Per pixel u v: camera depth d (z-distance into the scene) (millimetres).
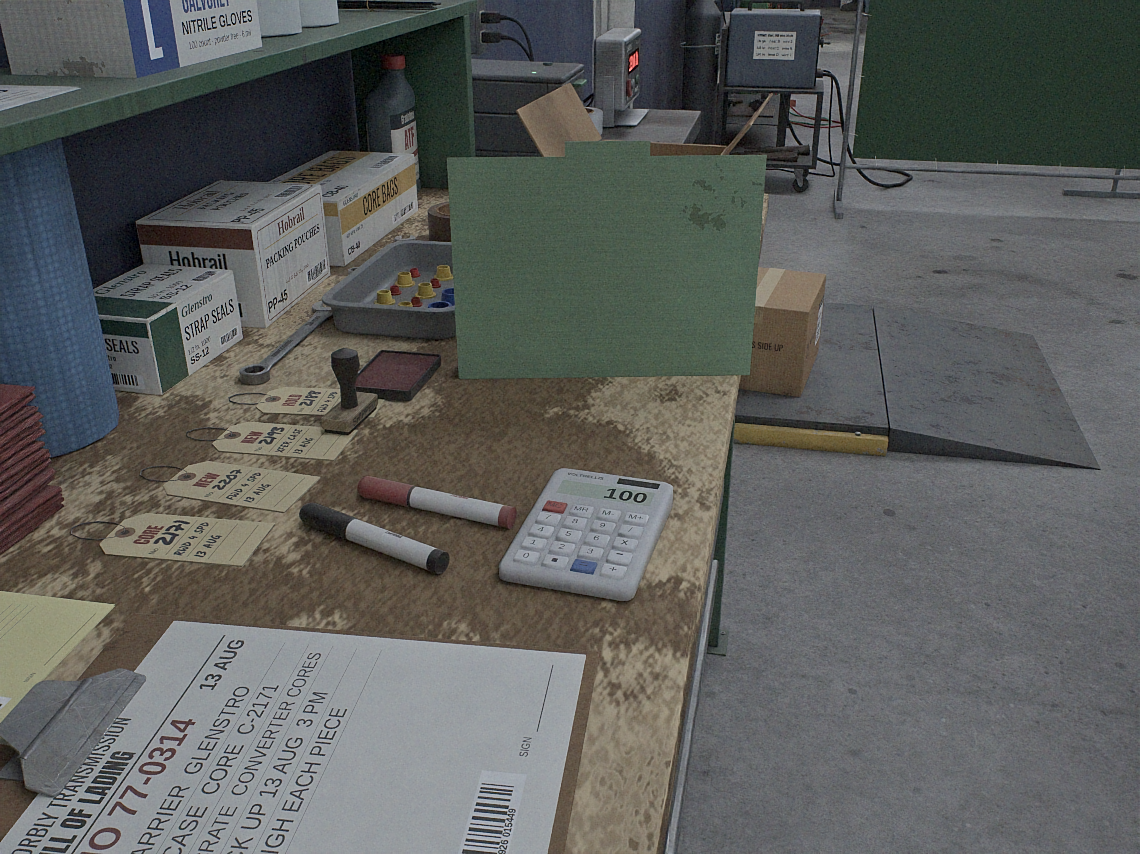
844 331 3509
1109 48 4722
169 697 642
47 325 889
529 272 1037
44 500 820
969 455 2848
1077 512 2596
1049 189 5570
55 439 924
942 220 5023
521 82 1955
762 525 2545
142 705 635
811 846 1674
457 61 1725
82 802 566
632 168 996
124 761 593
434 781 579
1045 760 1842
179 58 995
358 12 1521
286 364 1122
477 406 1026
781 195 5466
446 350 1156
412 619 719
